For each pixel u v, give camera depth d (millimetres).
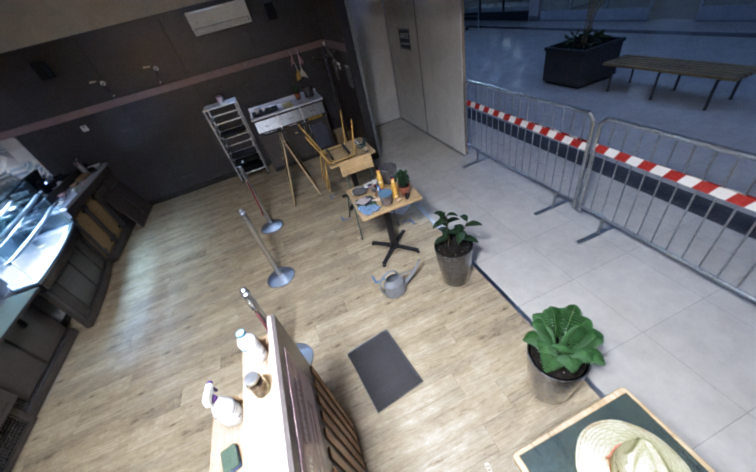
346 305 2988
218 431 1394
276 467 952
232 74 5121
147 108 4957
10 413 2539
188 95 5059
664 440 1199
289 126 5387
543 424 1936
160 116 5075
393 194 2870
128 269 4254
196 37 4708
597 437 1226
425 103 5322
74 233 3892
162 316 3395
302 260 3642
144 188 5559
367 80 5946
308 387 1343
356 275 3271
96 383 2882
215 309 3311
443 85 4569
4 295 2907
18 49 4124
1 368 2640
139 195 5590
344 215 4191
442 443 1968
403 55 5394
